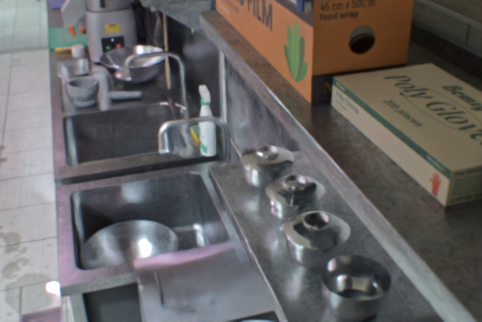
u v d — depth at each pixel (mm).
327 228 995
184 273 1774
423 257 495
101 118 2973
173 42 3350
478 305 444
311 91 763
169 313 1629
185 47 3013
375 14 739
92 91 2969
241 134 2228
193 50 2822
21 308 2998
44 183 4060
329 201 1201
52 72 3440
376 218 558
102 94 3156
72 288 1847
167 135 3105
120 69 3114
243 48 972
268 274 1009
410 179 603
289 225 1016
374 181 602
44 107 5180
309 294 964
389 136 637
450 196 555
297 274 1007
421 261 492
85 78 3060
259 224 1136
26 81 5729
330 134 695
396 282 985
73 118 2932
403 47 772
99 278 1864
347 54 754
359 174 614
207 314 1622
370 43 793
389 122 632
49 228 3598
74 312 1916
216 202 2230
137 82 3228
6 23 7486
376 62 771
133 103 3026
